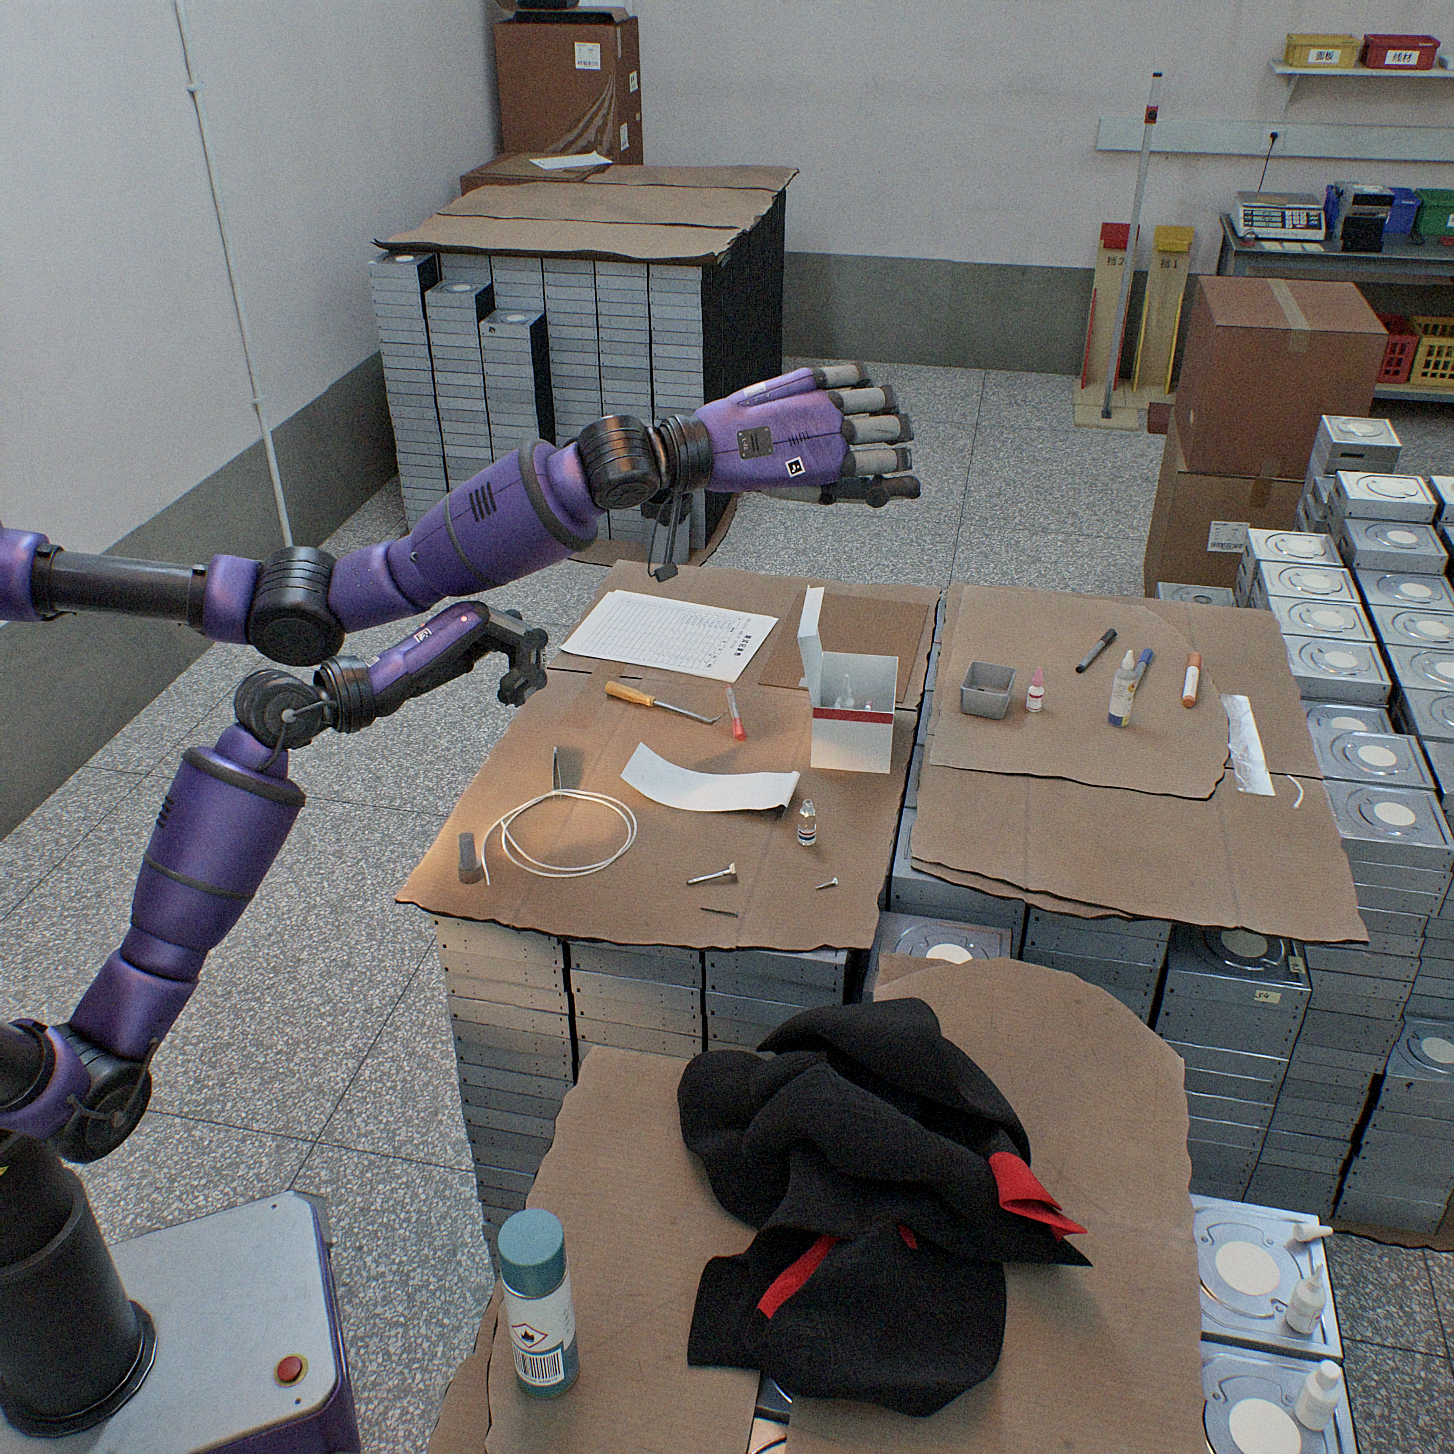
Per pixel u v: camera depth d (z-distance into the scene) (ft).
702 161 19.722
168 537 12.584
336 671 4.972
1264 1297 3.911
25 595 5.154
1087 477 16.913
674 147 19.705
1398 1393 6.918
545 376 14.324
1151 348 19.433
